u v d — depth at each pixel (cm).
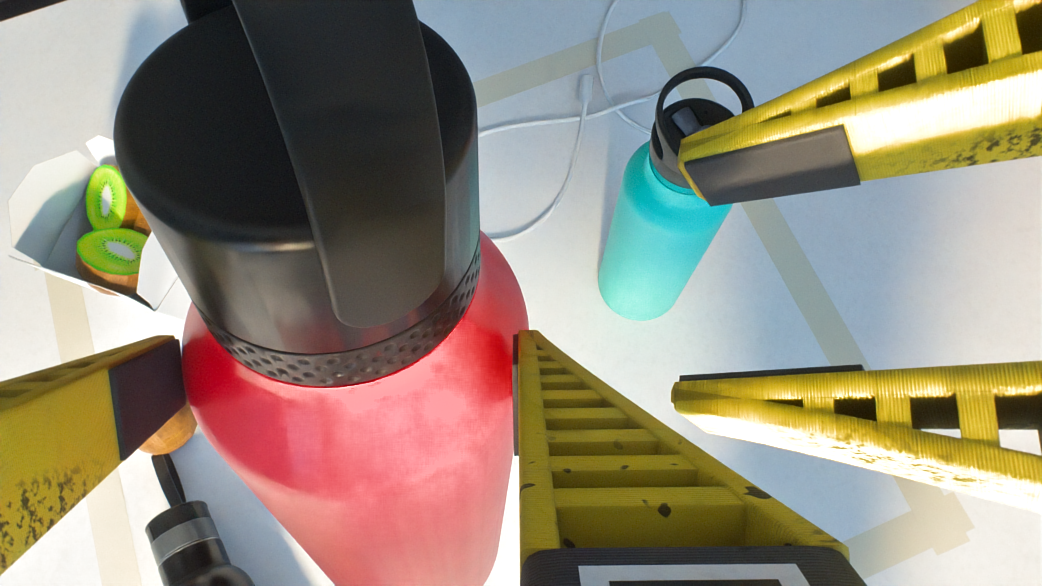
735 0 74.4
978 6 9.4
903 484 57.6
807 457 58.6
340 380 11.5
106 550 57.7
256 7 6.4
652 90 70.9
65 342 63.8
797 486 57.8
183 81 9.7
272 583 56.5
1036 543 55.8
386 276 9.1
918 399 8.3
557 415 9.0
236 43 10.2
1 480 9.4
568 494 6.7
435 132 7.8
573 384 10.5
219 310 10.2
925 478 9.0
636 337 62.4
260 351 10.9
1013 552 55.7
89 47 74.8
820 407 8.7
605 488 6.8
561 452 8.2
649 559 5.5
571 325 63.0
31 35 75.6
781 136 10.5
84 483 11.2
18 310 65.0
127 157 9.0
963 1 73.4
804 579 5.2
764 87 70.7
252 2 6.4
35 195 52.8
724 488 6.8
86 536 58.2
